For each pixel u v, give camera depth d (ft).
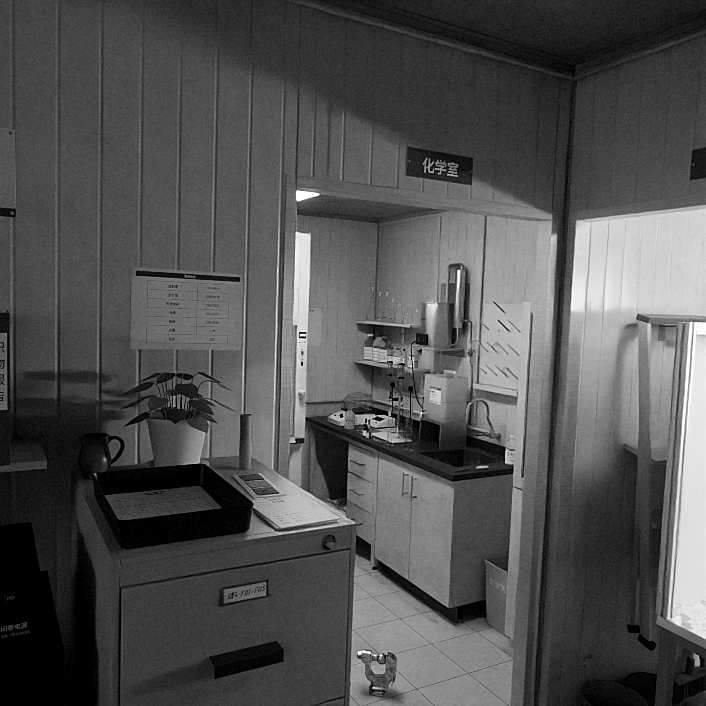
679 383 7.123
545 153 7.530
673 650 7.297
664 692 7.314
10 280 5.014
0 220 4.947
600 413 8.355
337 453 17.571
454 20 6.558
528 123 7.369
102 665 3.854
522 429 10.721
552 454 7.969
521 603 8.122
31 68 4.960
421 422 14.229
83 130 5.170
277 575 3.988
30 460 4.502
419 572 12.580
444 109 6.805
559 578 7.996
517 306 12.894
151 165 5.442
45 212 5.090
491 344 13.568
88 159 5.206
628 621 8.988
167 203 5.530
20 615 3.809
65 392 5.270
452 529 11.689
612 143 7.188
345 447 17.676
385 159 6.516
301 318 13.988
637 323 8.551
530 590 8.004
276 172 5.975
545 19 6.461
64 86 5.079
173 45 5.445
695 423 7.403
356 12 6.226
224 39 5.644
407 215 16.351
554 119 7.552
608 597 8.739
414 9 6.349
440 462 12.487
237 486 4.977
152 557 3.614
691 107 6.376
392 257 16.994
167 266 5.575
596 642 8.702
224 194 5.760
